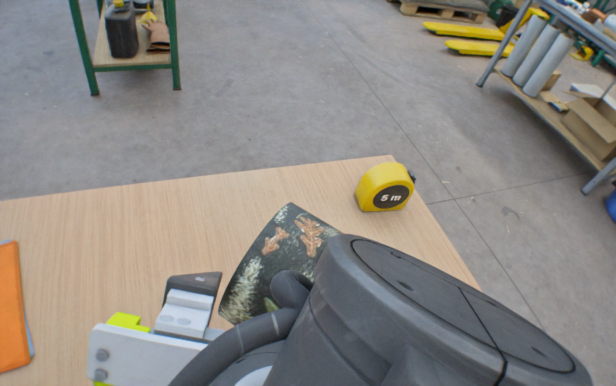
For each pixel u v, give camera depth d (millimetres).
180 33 2437
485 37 3566
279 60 2432
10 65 1869
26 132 1558
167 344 145
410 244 487
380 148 1991
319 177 539
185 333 155
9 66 1861
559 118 2347
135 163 1569
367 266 59
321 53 2625
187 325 157
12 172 1396
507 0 4239
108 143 1616
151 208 443
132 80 1972
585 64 4034
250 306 227
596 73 3913
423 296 57
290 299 77
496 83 2932
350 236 80
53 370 299
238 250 428
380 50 2870
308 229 246
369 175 485
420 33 3333
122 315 167
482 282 1505
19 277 345
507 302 1458
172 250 410
